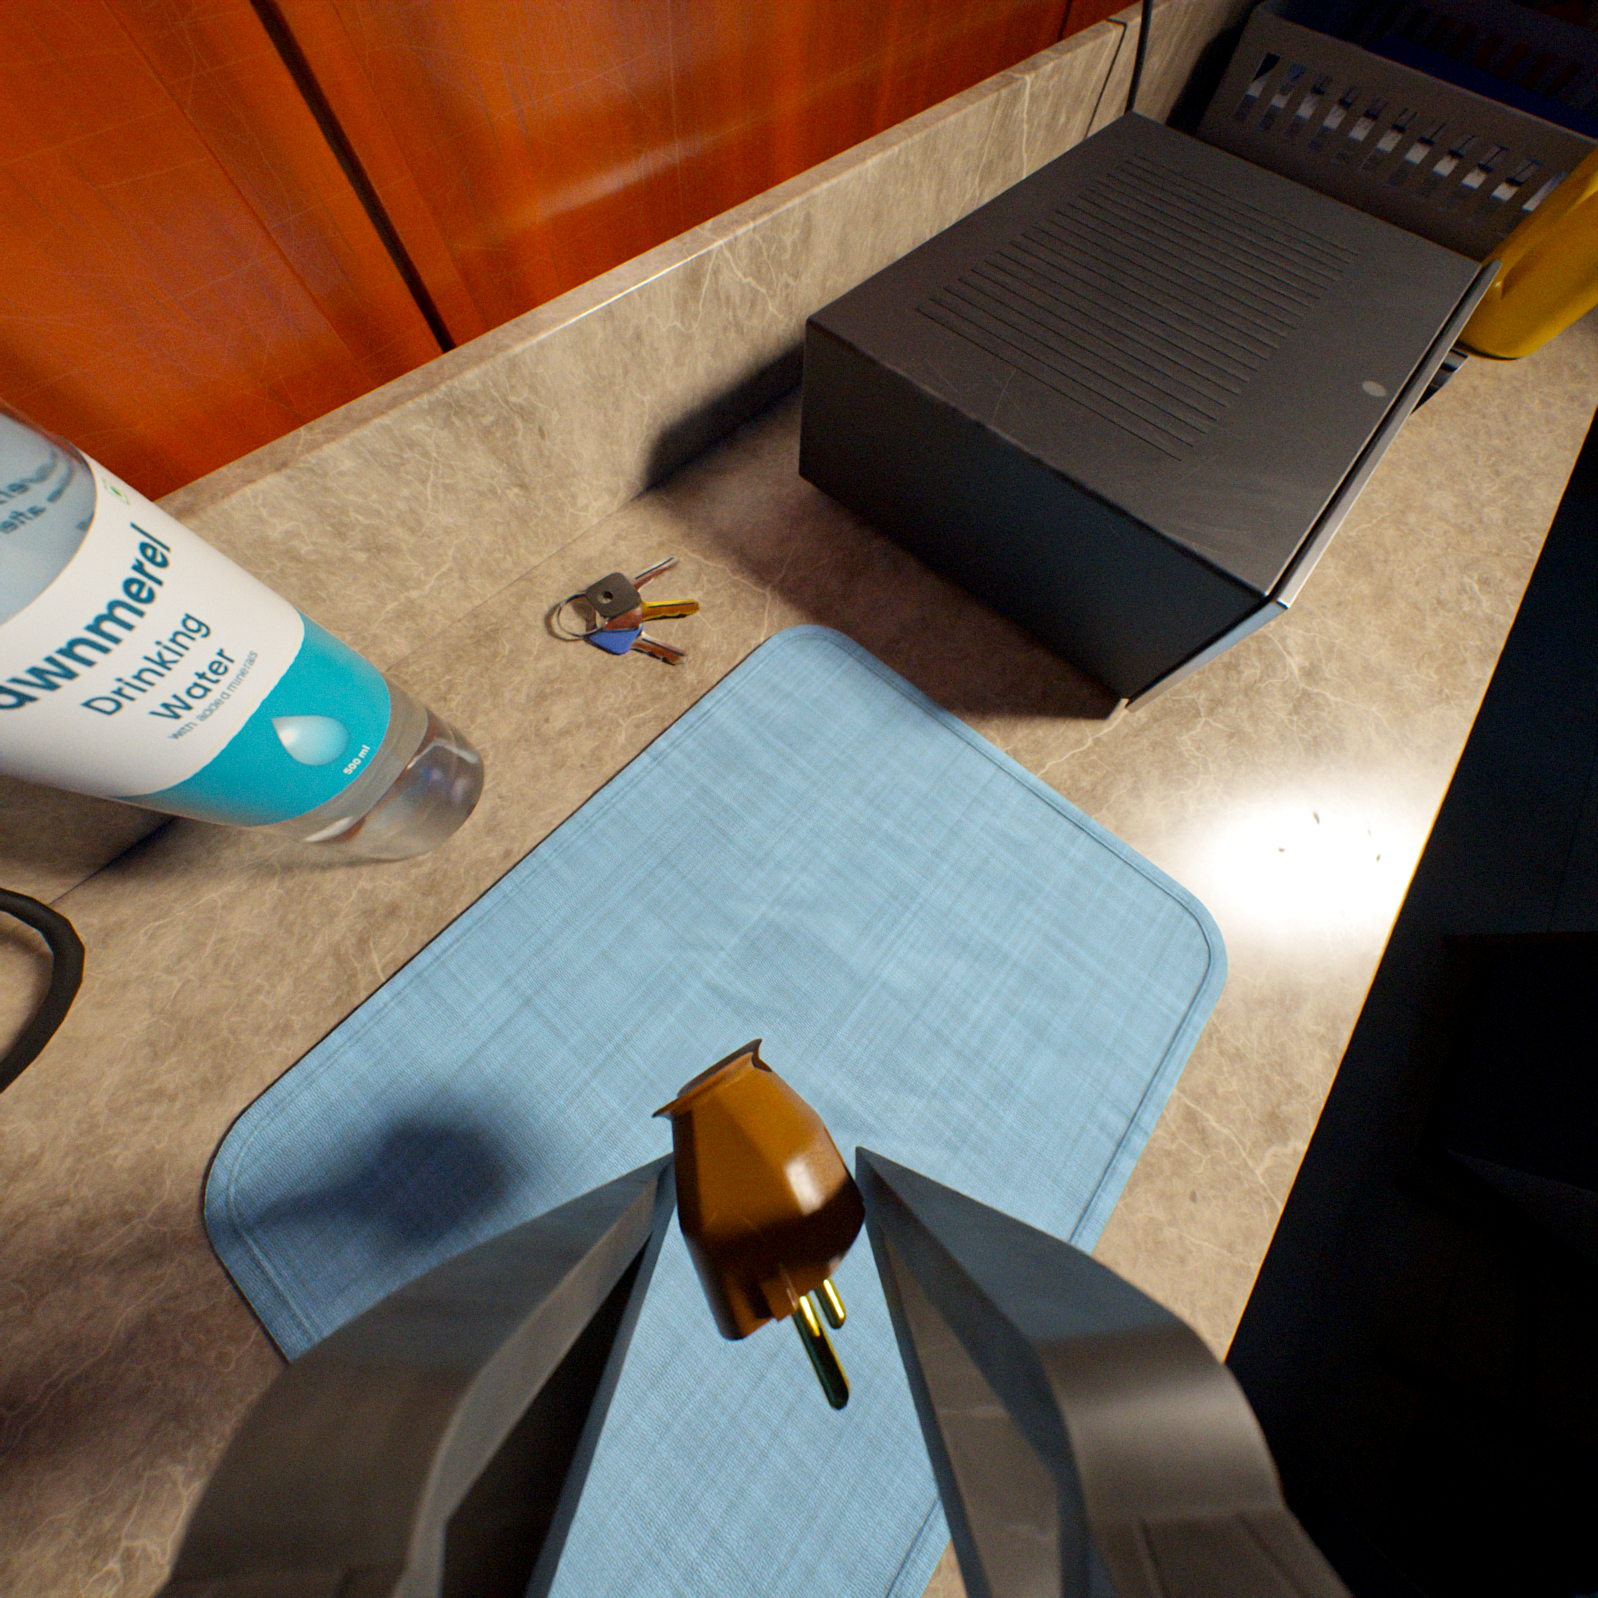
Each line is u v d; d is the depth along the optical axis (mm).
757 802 206
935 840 205
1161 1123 177
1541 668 1427
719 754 212
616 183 199
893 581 253
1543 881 1199
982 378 191
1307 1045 188
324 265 156
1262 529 171
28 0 100
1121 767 224
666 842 198
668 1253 154
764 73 213
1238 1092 181
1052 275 217
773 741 216
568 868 192
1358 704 244
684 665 229
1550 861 1218
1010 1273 62
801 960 186
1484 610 270
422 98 150
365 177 148
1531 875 1202
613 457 236
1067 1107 174
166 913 181
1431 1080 1030
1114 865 206
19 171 109
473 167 167
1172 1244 165
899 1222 86
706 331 231
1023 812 211
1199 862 211
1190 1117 178
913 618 246
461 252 178
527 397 191
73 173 114
